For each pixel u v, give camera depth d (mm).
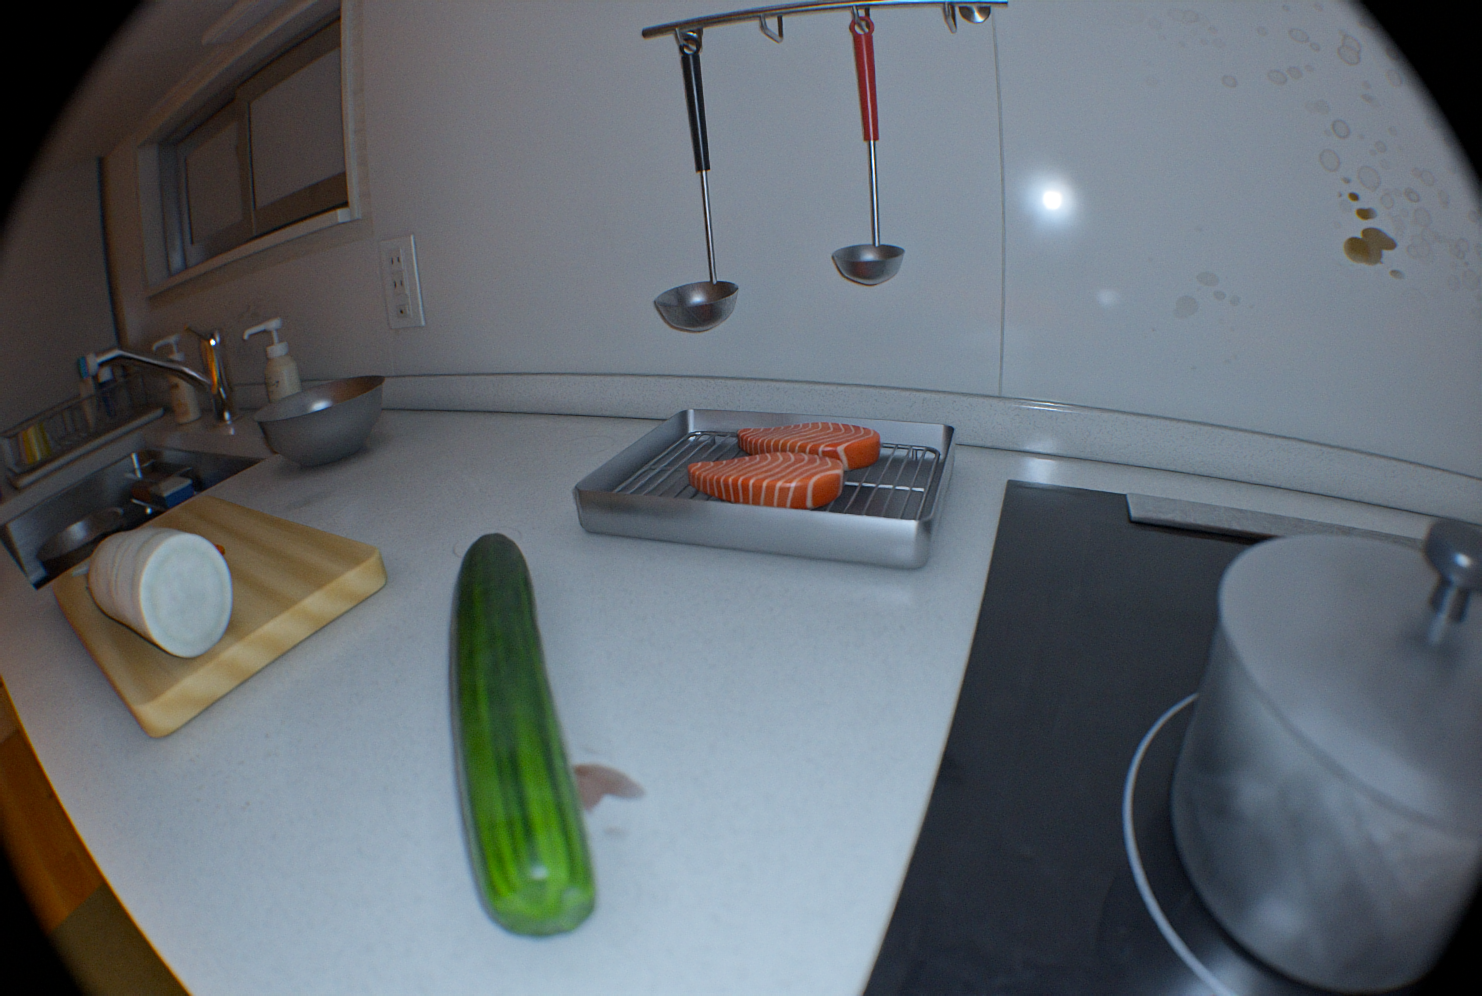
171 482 1002
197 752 284
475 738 245
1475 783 102
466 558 387
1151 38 405
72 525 924
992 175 518
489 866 200
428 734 309
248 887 214
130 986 760
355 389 776
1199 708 219
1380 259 392
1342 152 370
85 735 281
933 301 586
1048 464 573
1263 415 502
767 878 235
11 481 889
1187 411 532
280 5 685
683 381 701
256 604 377
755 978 197
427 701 332
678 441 611
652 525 473
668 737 307
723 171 603
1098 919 195
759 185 597
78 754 265
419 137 703
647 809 269
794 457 496
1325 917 137
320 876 226
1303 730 146
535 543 489
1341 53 326
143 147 967
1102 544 431
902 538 417
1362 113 343
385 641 382
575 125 632
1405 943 116
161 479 1031
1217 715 195
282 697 331
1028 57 457
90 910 884
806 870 238
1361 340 430
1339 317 433
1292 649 168
